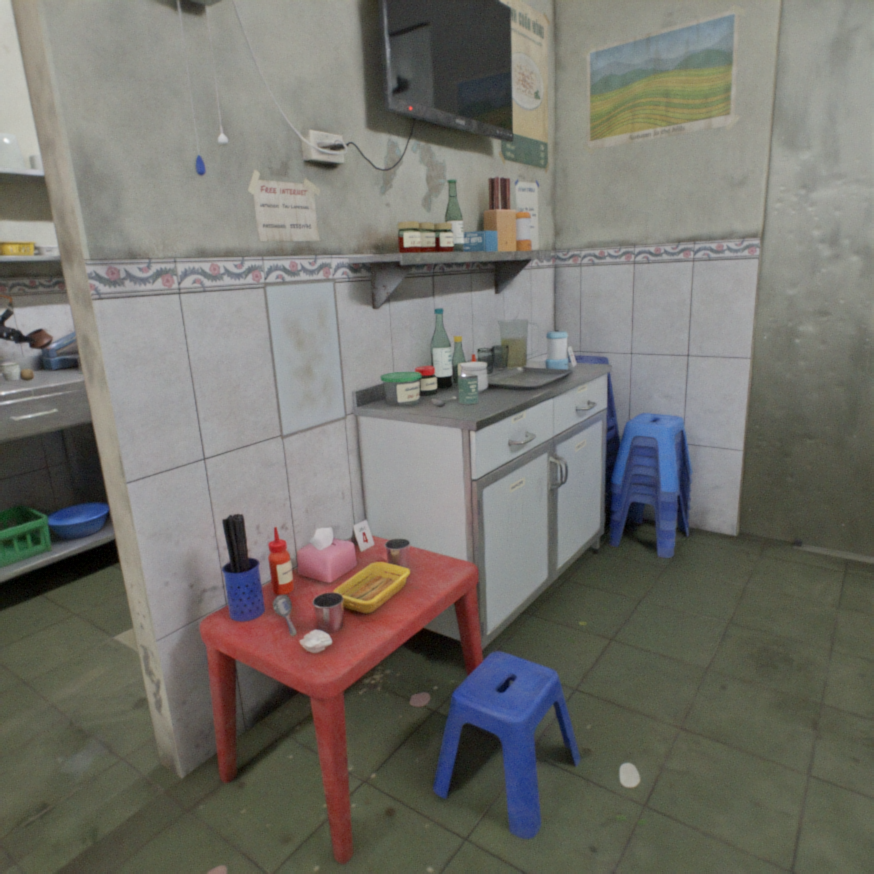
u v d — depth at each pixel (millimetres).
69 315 2984
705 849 1335
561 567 2337
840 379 2460
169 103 1369
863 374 2412
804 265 2439
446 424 1760
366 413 1931
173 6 1352
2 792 1583
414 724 1747
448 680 1925
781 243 2466
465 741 1675
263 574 1739
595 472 2530
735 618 2173
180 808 1508
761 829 1375
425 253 1837
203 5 1407
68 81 1203
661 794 1479
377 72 1877
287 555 1570
